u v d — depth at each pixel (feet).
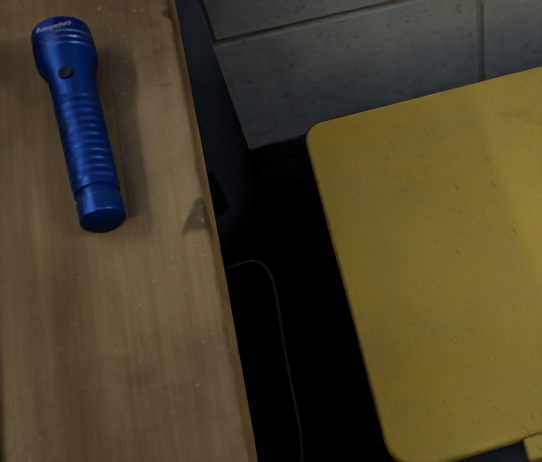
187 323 2.116
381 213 3.324
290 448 4.091
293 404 4.178
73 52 2.327
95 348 2.096
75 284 2.168
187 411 2.025
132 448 1.993
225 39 3.310
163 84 2.414
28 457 1.992
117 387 2.054
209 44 5.096
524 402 3.000
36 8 2.538
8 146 2.343
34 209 2.261
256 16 3.263
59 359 2.088
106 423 2.019
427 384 3.036
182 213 2.243
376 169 3.406
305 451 4.083
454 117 3.497
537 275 3.197
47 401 2.045
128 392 2.048
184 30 5.144
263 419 4.152
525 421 2.972
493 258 3.231
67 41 2.330
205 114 4.892
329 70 3.553
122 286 2.162
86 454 1.991
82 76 2.315
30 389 2.059
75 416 2.028
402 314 3.148
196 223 2.230
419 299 3.171
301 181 4.030
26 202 2.270
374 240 3.276
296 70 3.510
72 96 2.281
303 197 4.120
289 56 3.447
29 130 2.363
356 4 3.332
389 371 3.060
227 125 4.857
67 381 2.064
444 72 3.719
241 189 4.683
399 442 2.955
